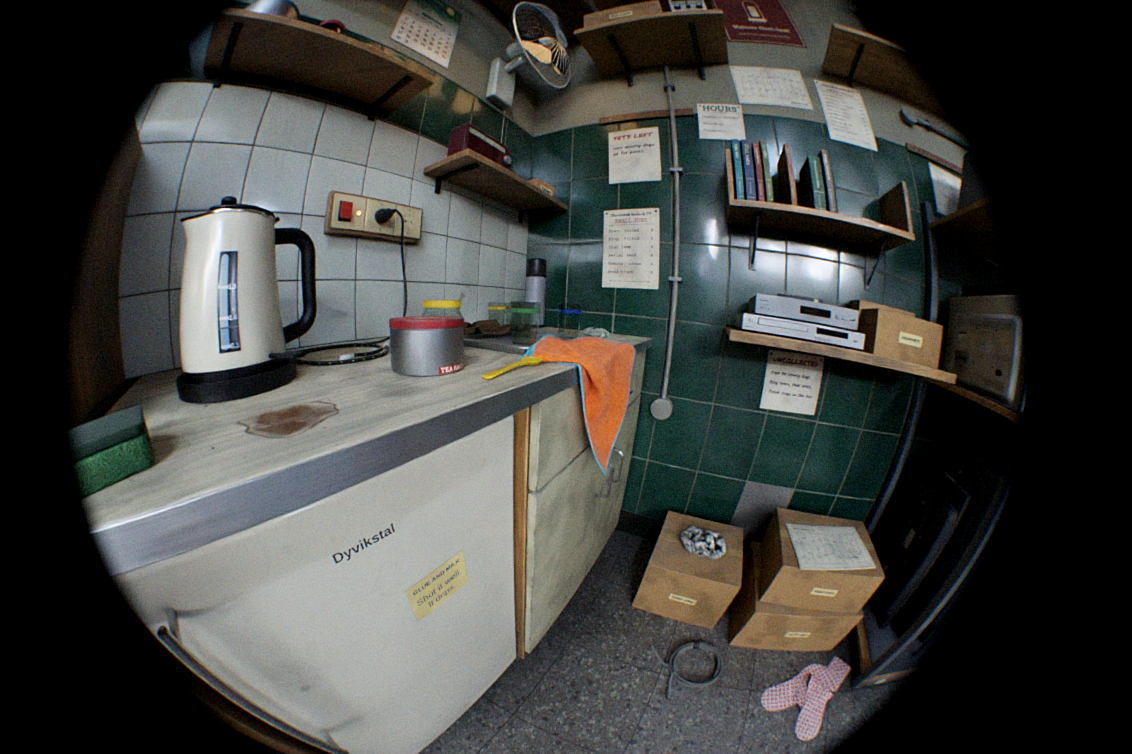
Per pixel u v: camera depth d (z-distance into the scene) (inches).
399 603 9.90
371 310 26.72
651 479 42.89
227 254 7.31
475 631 15.36
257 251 8.75
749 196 24.35
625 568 38.17
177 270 9.81
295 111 13.65
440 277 33.73
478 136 27.39
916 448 19.22
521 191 35.13
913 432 18.80
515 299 47.33
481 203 36.84
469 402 10.85
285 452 5.69
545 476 18.22
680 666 20.68
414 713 9.80
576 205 41.99
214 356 7.43
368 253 25.07
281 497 4.95
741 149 23.78
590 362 19.39
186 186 8.27
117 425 1.98
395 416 8.94
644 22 20.39
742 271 31.95
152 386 7.11
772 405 32.20
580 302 44.56
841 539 20.47
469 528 13.92
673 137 31.26
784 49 17.60
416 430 8.67
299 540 6.36
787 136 23.67
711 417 37.04
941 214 11.64
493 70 30.08
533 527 18.22
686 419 38.97
